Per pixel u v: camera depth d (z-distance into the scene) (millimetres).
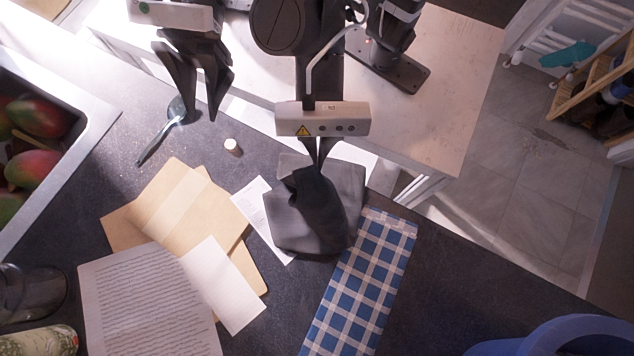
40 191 627
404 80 667
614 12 1381
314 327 554
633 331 338
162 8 350
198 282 578
